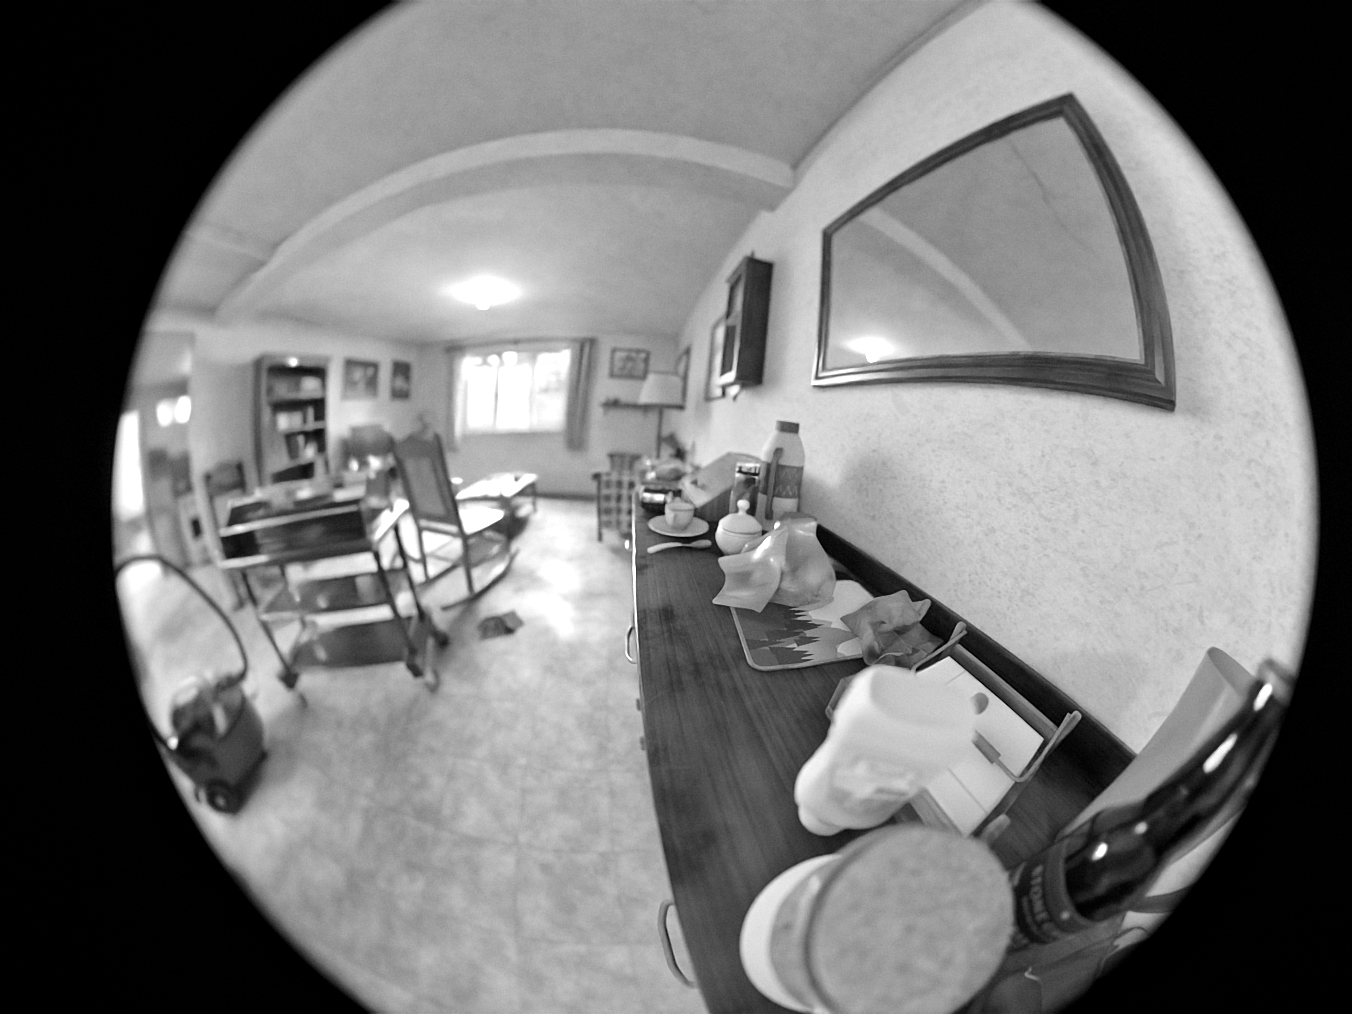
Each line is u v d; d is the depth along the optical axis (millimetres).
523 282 1635
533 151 392
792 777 176
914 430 435
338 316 820
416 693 729
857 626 350
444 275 1144
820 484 722
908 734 87
